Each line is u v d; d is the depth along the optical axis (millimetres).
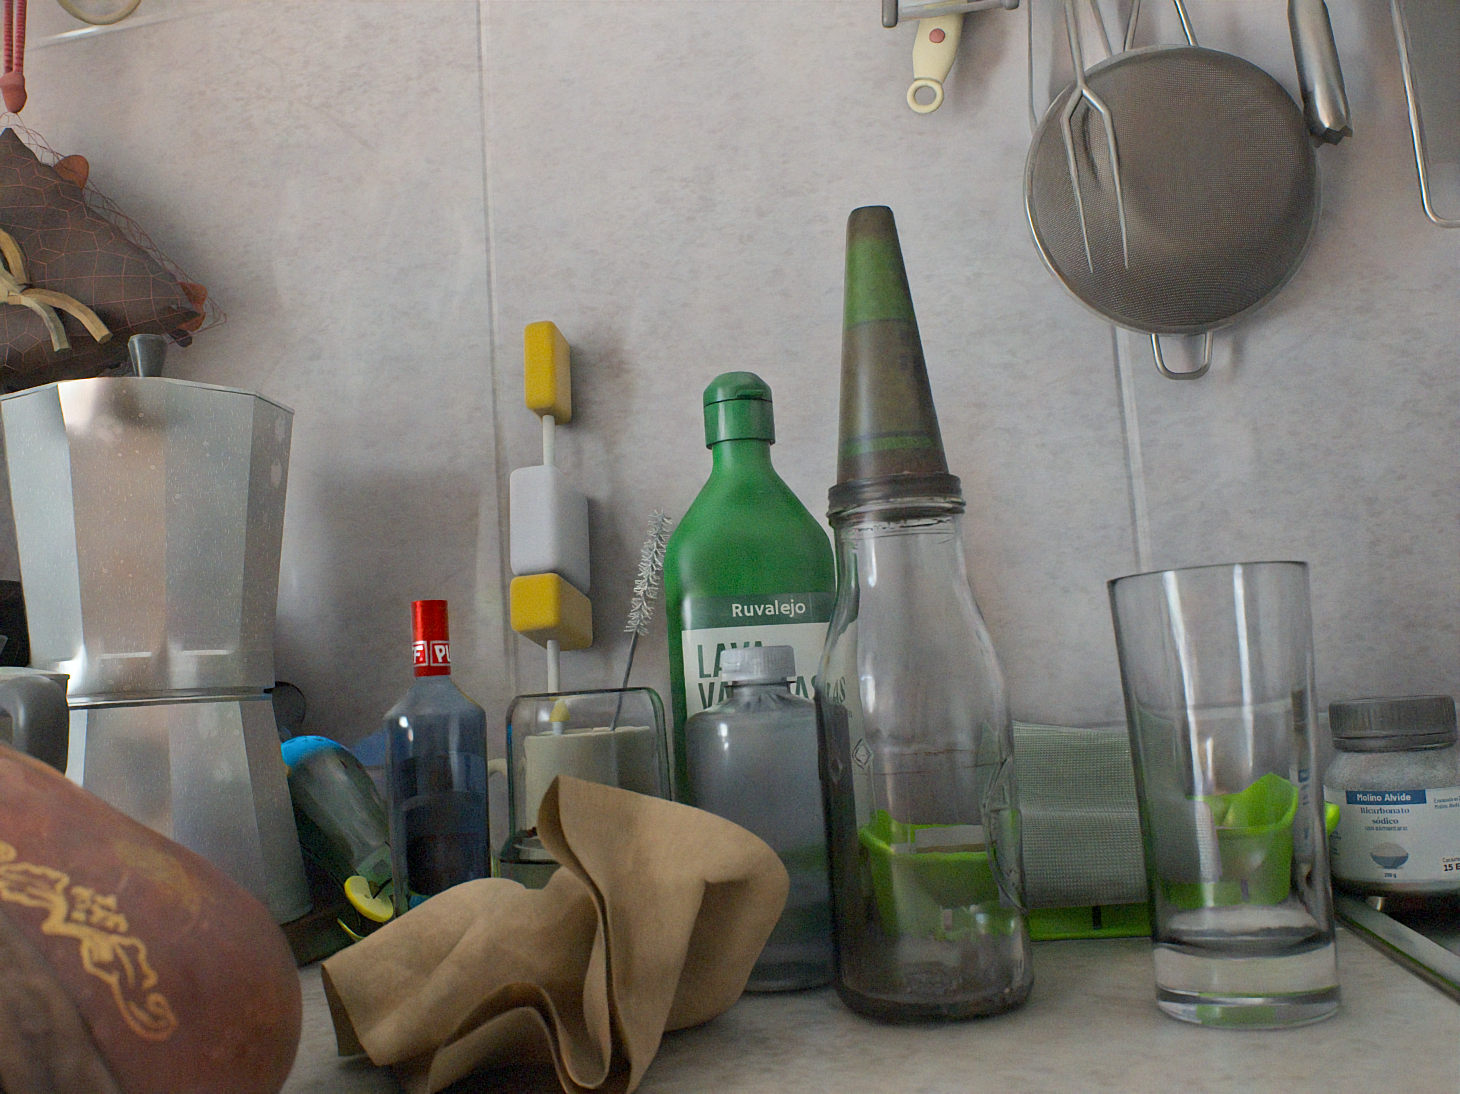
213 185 736
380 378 704
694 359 670
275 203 727
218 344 725
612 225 686
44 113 765
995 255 645
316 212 721
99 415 521
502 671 674
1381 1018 368
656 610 661
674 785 608
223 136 738
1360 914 496
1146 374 625
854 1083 349
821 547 566
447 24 717
